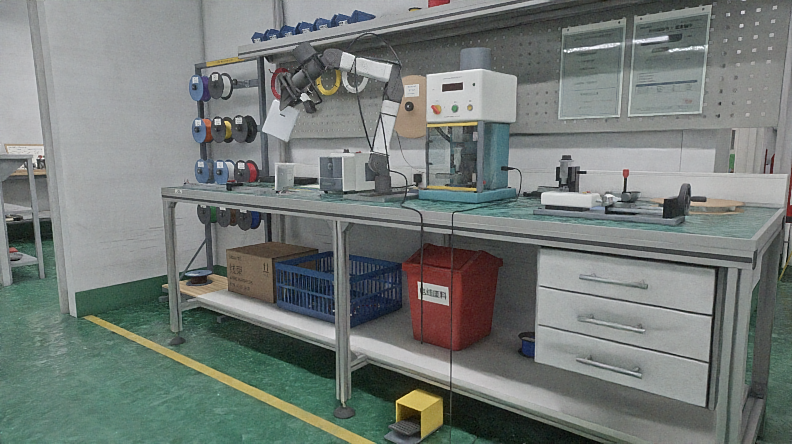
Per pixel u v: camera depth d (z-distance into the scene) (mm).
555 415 1532
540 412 1566
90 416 1965
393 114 1922
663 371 1231
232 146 3480
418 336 2062
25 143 5900
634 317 1256
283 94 1896
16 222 5351
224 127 3187
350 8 2701
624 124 1883
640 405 1561
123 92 3178
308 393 2118
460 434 1814
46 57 2915
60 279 3135
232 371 2332
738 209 1562
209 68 3538
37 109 5959
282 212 2019
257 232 3418
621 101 1881
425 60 2380
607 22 1879
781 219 1571
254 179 3151
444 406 2006
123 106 3185
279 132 1934
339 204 1819
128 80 3195
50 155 3042
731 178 1672
